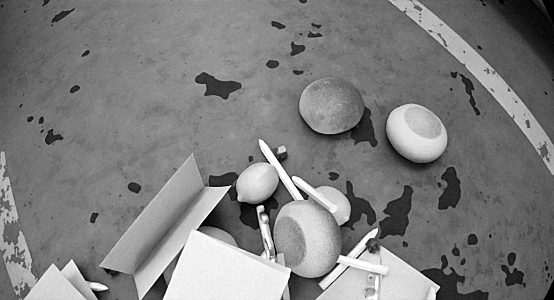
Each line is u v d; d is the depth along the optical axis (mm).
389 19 704
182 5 712
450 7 748
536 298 414
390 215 501
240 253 348
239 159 540
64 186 510
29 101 593
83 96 595
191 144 551
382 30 685
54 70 630
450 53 665
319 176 529
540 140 570
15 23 732
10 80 624
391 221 496
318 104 519
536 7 853
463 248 473
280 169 521
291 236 412
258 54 641
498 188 521
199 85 606
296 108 586
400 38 676
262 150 540
